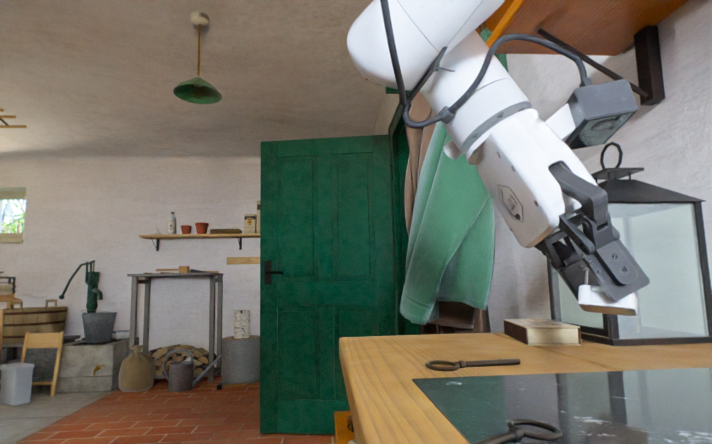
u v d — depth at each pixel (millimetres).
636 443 199
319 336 2713
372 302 2690
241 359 4022
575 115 380
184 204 4665
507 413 247
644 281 328
